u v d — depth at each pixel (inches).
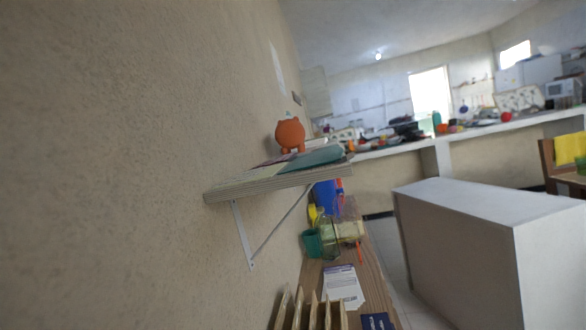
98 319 7.51
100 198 8.39
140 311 8.94
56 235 6.91
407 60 220.76
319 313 23.46
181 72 15.13
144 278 9.41
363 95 231.34
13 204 6.16
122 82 10.41
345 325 21.69
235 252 16.94
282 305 20.76
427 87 325.77
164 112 12.70
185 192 12.98
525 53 239.02
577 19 139.44
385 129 219.35
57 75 7.87
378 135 216.11
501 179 108.34
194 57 17.20
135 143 10.39
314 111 119.60
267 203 26.23
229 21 26.90
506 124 87.42
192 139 14.72
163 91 13.00
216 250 14.68
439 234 49.68
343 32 132.36
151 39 12.95
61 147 7.53
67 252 7.08
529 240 34.10
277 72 51.95
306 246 36.37
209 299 13.02
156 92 12.43
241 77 26.80
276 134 27.90
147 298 9.35
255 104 29.97
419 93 328.44
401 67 222.48
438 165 94.64
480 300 43.56
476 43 210.96
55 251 6.81
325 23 115.66
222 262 15.05
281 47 68.75
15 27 7.02
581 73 136.09
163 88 13.05
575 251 35.85
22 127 6.68
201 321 12.04
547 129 100.31
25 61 7.08
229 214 17.28
